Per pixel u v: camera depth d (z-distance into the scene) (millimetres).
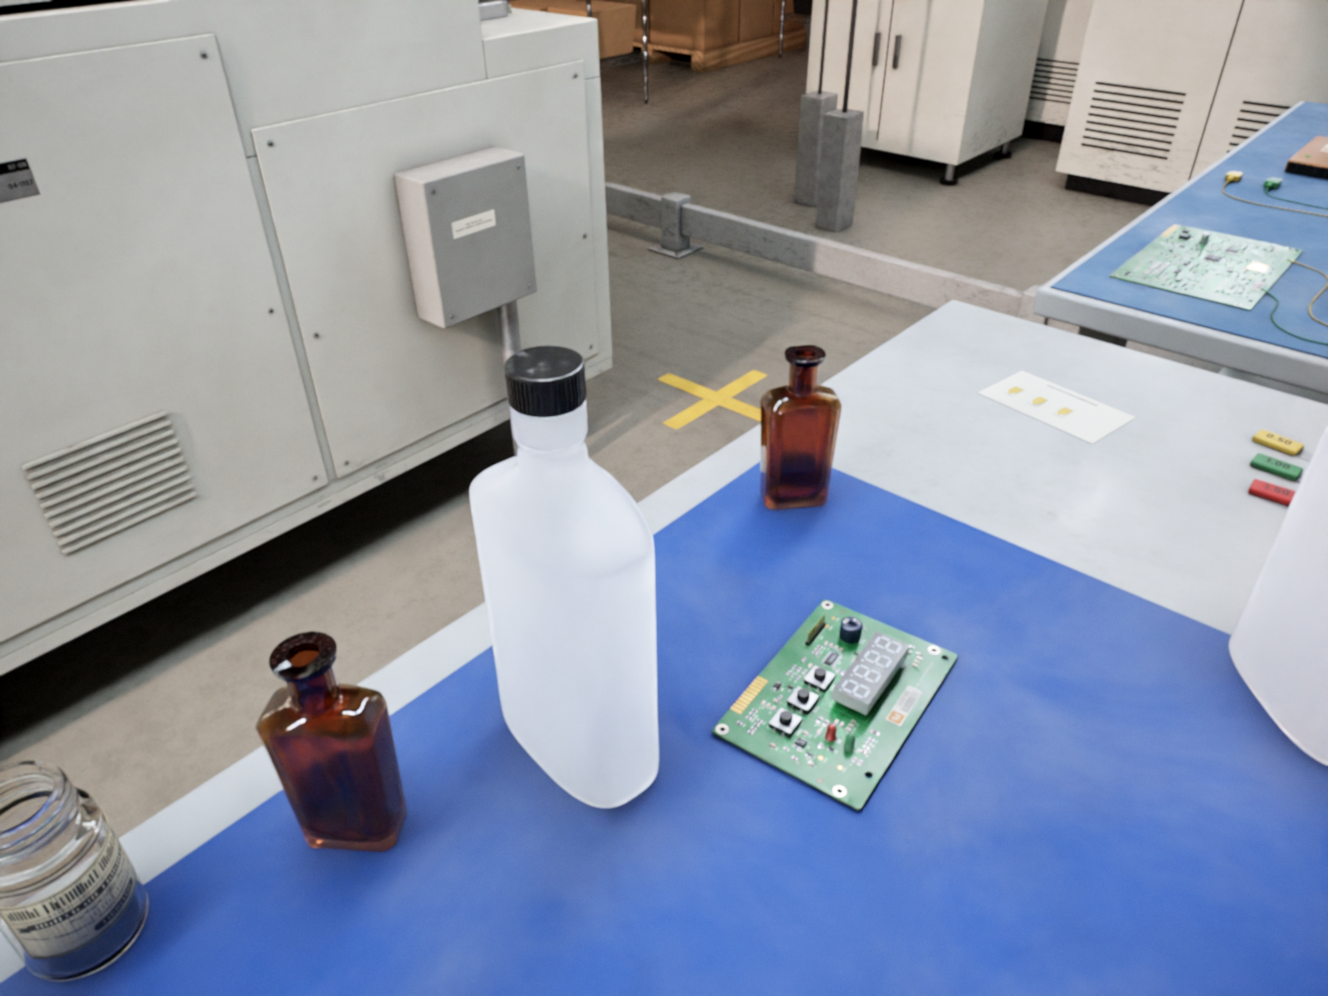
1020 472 659
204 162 1445
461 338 1958
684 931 382
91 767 1578
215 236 1499
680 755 456
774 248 3219
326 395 1764
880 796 435
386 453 1922
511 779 445
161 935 383
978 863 406
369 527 2125
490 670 504
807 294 3186
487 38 1745
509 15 1971
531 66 1841
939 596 550
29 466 1415
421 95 1681
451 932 383
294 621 1870
